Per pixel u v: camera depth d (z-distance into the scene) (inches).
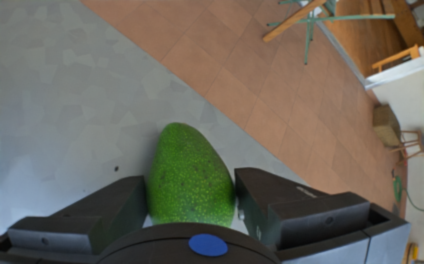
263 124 56.51
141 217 4.94
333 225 2.61
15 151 4.74
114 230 3.23
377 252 2.25
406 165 111.32
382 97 96.69
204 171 5.05
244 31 61.06
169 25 48.79
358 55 105.99
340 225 2.62
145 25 45.67
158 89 7.28
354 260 2.22
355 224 2.65
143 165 6.52
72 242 2.35
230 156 8.14
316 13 86.51
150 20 46.55
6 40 4.97
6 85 4.86
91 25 6.50
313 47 79.69
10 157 4.64
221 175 5.26
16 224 2.40
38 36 5.54
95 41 6.48
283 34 70.91
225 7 59.60
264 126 56.54
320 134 68.85
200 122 7.82
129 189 4.64
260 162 8.79
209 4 56.73
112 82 6.54
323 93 75.40
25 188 4.70
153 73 7.31
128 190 4.59
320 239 2.61
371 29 139.06
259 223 3.53
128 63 6.93
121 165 6.19
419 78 77.83
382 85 91.74
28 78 5.23
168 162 5.20
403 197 102.78
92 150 5.86
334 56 88.07
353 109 86.42
